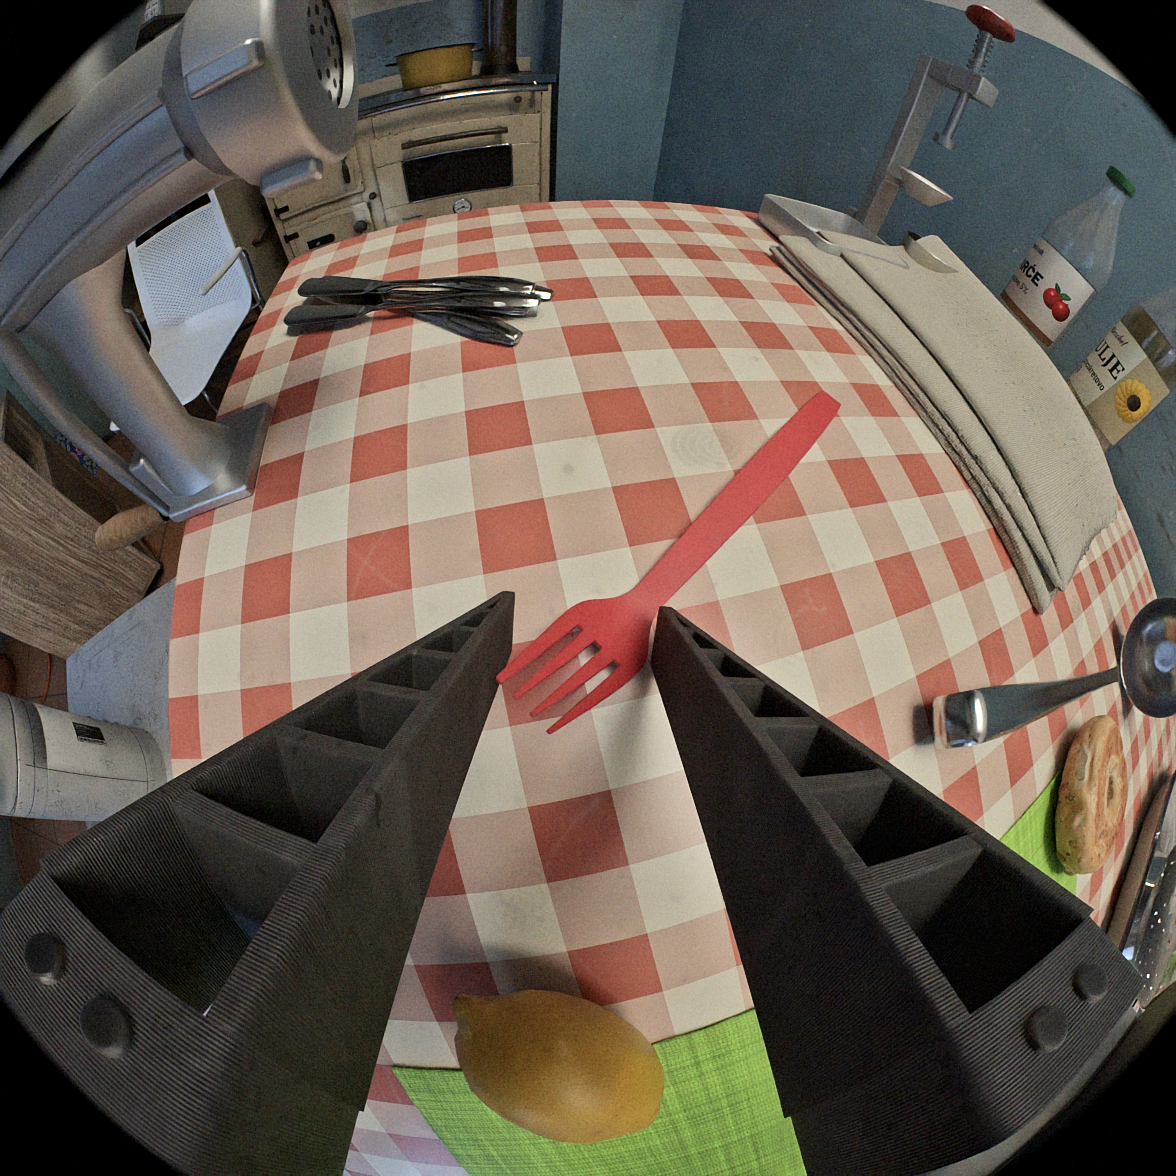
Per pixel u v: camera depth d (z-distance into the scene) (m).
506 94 0.662
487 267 0.215
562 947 0.098
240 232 0.766
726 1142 0.053
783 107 0.490
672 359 0.187
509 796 0.116
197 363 0.641
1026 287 0.201
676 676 0.097
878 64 0.228
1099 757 0.091
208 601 0.129
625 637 0.131
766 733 0.053
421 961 0.091
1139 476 0.197
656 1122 0.062
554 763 0.120
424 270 0.214
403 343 0.184
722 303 0.212
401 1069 0.067
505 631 0.111
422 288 0.205
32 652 0.685
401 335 0.187
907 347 0.195
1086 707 0.131
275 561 0.138
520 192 0.990
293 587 0.134
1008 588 0.155
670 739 0.125
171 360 0.661
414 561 0.141
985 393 0.183
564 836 0.112
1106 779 0.086
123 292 0.767
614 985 0.092
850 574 0.150
